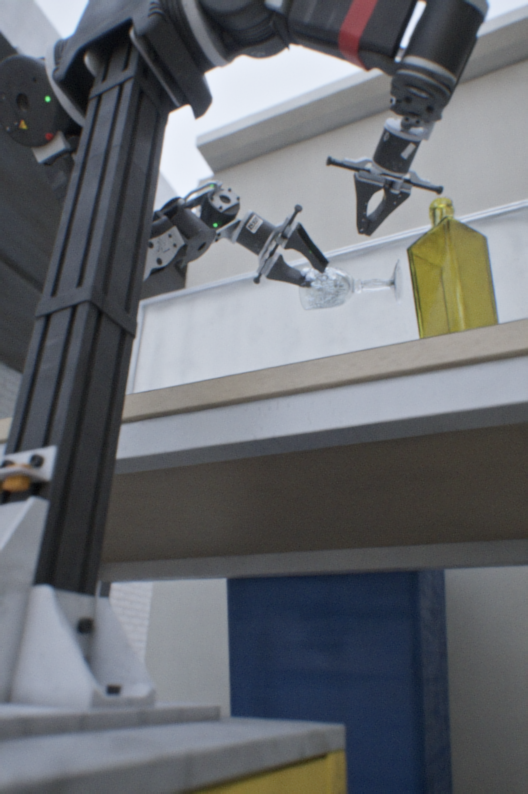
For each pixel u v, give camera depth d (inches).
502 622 79.53
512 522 41.53
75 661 12.73
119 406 18.58
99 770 7.66
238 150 142.51
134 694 13.92
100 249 19.07
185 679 95.71
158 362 74.58
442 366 21.41
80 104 25.97
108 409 18.52
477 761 74.26
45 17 239.07
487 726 75.35
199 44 23.81
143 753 8.73
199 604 100.29
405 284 64.35
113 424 18.16
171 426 25.73
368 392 22.41
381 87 126.39
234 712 57.60
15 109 27.31
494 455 29.54
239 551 53.82
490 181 111.13
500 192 109.09
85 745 9.48
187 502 39.14
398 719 51.65
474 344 21.01
